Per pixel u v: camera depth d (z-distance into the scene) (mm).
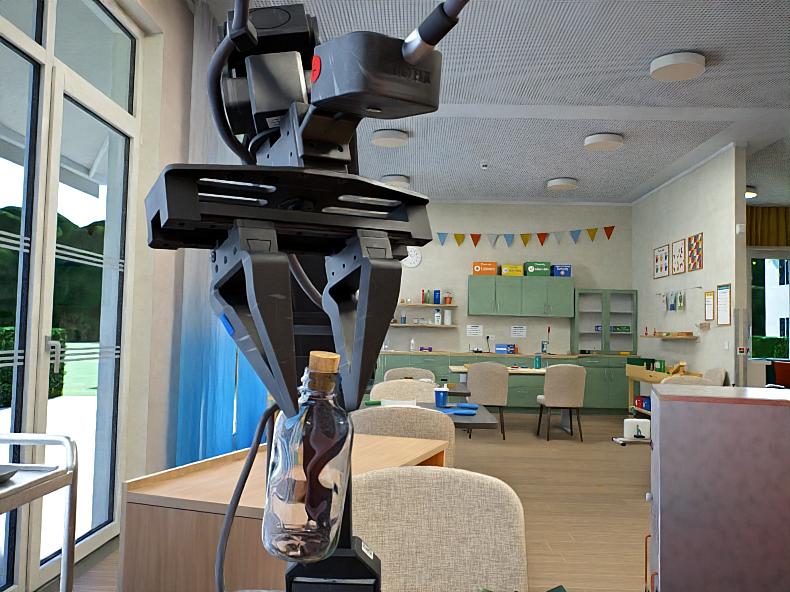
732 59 5386
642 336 9621
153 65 4170
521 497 5068
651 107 6543
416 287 11214
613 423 9556
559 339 11105
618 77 5808
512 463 6405
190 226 326
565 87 6071
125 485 1761
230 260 337
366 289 358
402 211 400
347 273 377
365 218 378
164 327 4295
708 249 8225
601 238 11177
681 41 5075
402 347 11166
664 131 7300
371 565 752
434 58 304
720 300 7851
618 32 4950
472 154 8408
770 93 6096
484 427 3303
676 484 1442
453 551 1548
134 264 4105
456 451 6989
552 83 5982
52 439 1549
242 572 1636
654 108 6569
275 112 355
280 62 362
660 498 1449
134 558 1739
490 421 3358
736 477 1410
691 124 7032
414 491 1584
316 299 492
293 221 351
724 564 1407
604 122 7034
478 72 5770
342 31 5041
